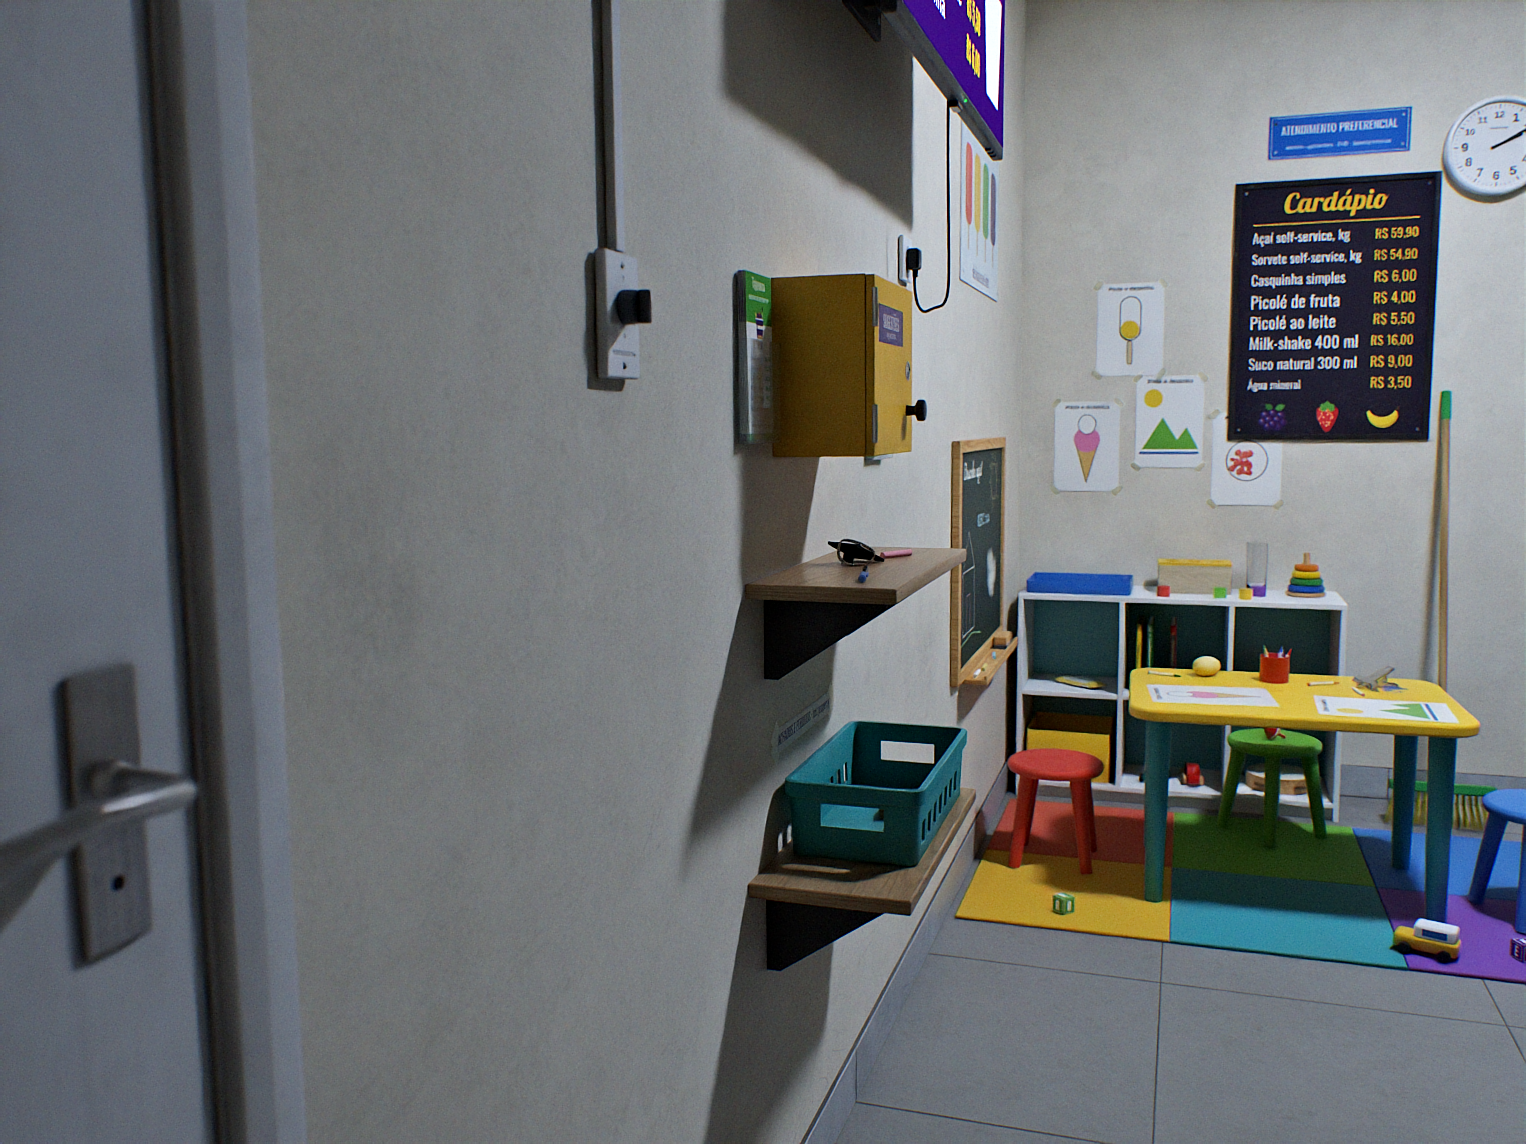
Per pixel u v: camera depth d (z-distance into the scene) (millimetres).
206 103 697
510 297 1039
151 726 691
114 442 662
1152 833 3105
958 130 2975
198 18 690
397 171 887
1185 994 2643
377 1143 896
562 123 1116
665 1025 1402
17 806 613
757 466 1649
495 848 1041
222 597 721
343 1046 856
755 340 1584
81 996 652
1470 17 3685
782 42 1699
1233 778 3653
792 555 1808
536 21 1067
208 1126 741
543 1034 1129
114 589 665
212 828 733
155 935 698
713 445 1494
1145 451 4104
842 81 1991
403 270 897
